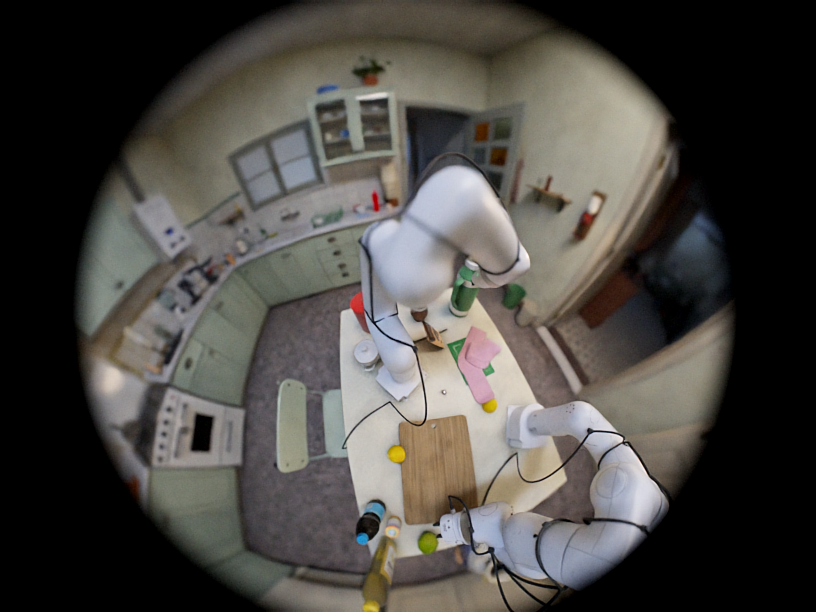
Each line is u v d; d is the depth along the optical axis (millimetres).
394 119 776
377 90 532
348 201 1540
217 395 675
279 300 1726
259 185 1020
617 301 841
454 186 94
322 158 916
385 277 152
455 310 630
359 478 293
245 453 655
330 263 1571
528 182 943
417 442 355
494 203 108
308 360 1325
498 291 1788
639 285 605
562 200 715
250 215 1171
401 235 130
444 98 733
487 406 393
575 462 487
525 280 1433
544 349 1221
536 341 1292
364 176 1355
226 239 1225
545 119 420
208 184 642
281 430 356
